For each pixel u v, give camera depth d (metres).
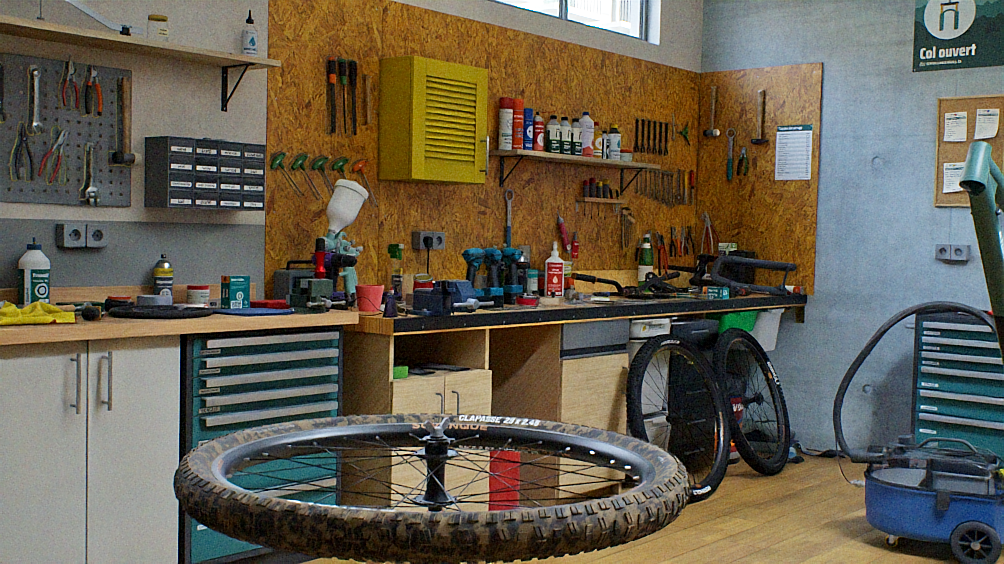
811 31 6.074
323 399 3.799
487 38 5.127
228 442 1.695
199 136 4.007
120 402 3.227
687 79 6.423
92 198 3.661
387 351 3.840
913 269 5.734
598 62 5.774
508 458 4.424
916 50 5.698
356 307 4.285
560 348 4.542
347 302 4.108
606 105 5.845
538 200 5.462
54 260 3.622
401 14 4.716
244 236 4.175
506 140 5.137
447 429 1.926
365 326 3.881
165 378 3.334
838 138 5.985
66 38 3.514
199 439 3.434
